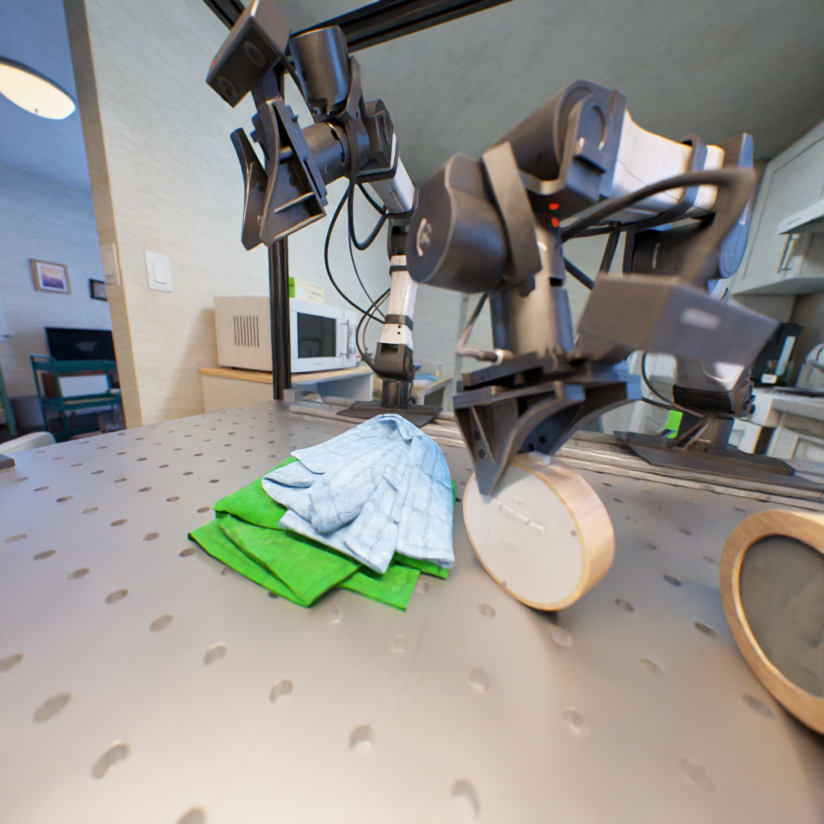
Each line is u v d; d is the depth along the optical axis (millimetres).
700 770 143
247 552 243
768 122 1769
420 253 196
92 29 760
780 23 1254
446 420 717
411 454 314
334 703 158
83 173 2840
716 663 191
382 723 151
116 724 145
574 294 2636
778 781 138
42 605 203
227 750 138
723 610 232
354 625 202
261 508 277
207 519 307
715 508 393
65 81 1774
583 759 142
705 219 313
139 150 879
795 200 1412
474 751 143
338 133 351
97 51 773
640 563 280
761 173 2094
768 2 1184
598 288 125
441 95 1715
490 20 1308
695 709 165
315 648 186
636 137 226
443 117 1879
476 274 191
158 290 971
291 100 1363
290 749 139
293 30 1324
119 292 899
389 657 183
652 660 190
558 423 232
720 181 126
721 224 119
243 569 238
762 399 1052
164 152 937
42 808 118
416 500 280
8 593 211
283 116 285
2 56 1631
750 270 1638
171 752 136
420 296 2763
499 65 1513
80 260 3252
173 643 184
